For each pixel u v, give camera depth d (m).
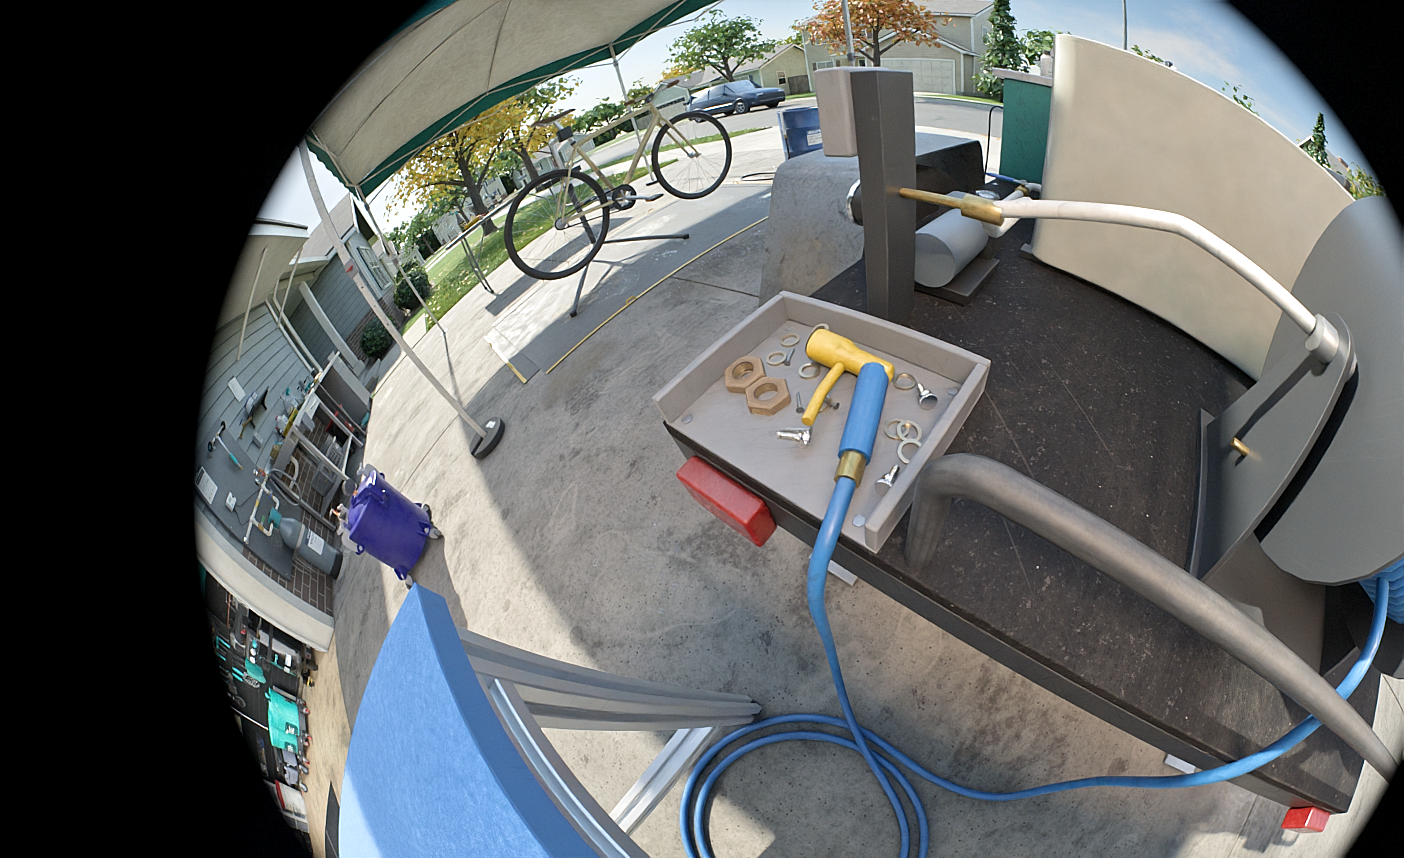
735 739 0.681
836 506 0.326
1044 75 0.576
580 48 1.466
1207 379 0.390
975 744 0.634
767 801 0.616
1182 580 0.136
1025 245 0.566
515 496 1.097
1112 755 0.556
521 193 1.202
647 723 0.340
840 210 0.567
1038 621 0.277
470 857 0.061
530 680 0.191
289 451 0.721
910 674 0.728
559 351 1.532
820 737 0.667
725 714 0.534
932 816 0.568
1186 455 0.333
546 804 0.097
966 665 0.721
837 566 0.854
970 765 0.613
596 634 0.829
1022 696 0.669
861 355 0.401
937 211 0.697
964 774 0.605
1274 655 0.099
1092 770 0.550
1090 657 0.253
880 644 0.768
